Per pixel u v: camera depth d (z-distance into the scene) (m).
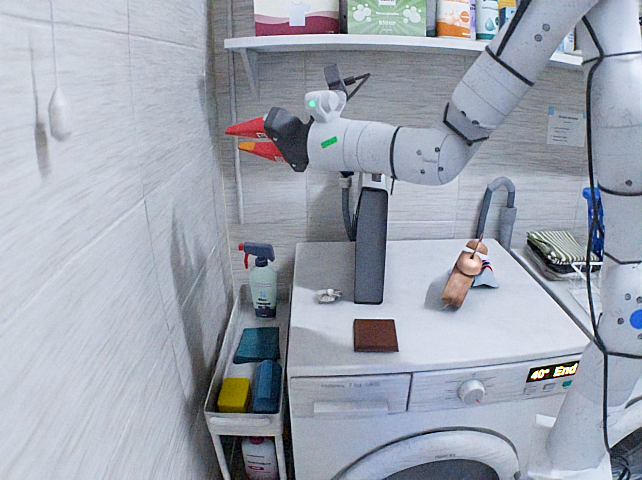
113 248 0.500
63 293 0.377
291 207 1.197
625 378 0.419
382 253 0.824
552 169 1.152
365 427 0.741
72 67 0.377
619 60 0.351
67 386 0.365
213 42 1.013
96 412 0.418
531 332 0.735
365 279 0.851
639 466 0.907
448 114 0.495
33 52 0.304
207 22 0.945
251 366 0.958
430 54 1.032
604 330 0.424
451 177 0.465
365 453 0.784
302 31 0.861
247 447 0.866
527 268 1.010
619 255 0.446
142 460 0.523
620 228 0.426
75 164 0.403
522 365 0.688
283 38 0.799
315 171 1.157
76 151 0.404
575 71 1.032
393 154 0.490
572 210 1.203
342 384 0.692
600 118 0.374
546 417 0.608
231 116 1.078
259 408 0.781
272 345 1.009
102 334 0.457
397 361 0.686
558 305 0.819
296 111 1.093
